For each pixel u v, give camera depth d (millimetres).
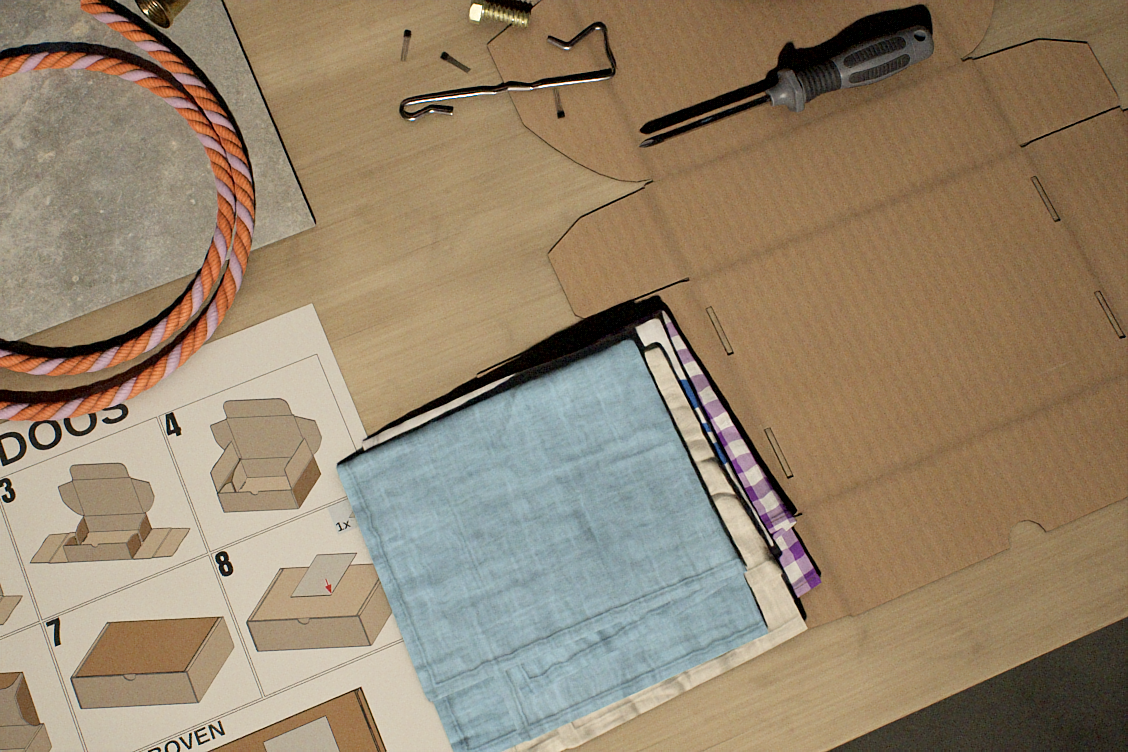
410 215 914
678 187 921
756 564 844
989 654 851
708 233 913
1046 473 878
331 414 879
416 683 839
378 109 932
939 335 899
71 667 837
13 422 874
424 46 944
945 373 893
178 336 890
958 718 1683
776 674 846
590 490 852
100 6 931
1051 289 908
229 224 897
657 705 838
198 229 904
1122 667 1702
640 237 911
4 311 888
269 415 878
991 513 871
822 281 907
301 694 836
